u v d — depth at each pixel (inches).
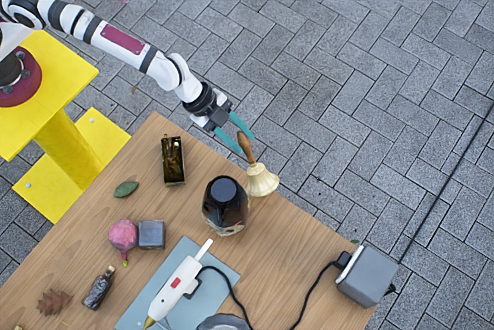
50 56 55.51
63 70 54.85
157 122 52.48
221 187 40.05
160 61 37.06
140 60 36.92
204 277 46.50
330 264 46.74
